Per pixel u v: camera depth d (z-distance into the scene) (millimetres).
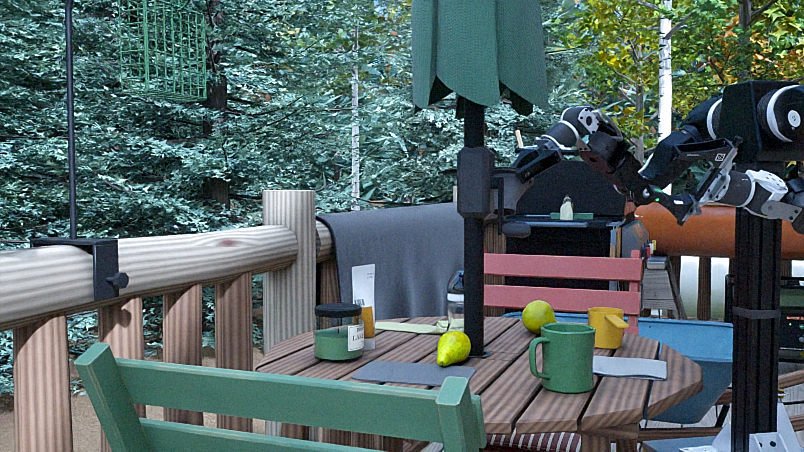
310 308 1825
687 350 2602
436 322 1684
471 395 714
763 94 1458
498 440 1698
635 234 3124
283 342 1532
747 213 1507
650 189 1253
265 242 1656
